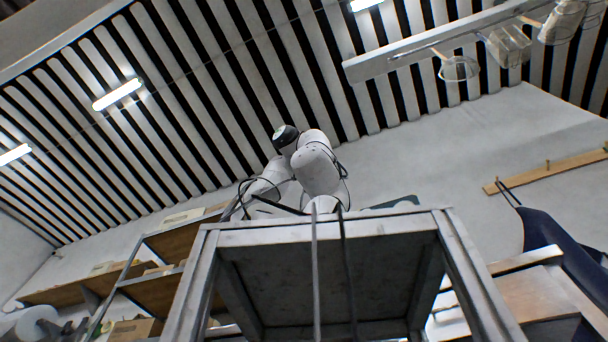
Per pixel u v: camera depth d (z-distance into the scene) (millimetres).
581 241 1209
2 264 3120
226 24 2091
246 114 2538
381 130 2653
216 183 3040
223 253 453
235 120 2575
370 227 441
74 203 3174
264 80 2384
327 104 2537
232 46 2191
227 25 2096
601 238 1187
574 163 1506
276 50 2244
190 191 3050
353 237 431
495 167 1764
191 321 342
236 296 528
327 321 661
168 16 2041
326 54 2234
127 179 2958
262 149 2750
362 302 611
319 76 2389
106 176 2997
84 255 3172
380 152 2402
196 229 1901
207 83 2366
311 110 2571
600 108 2453
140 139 2676
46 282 3042
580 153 1560
